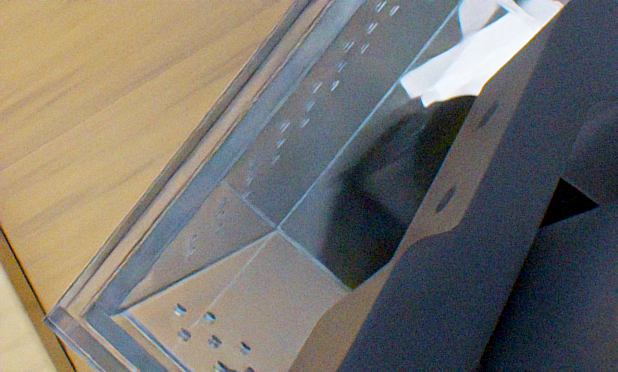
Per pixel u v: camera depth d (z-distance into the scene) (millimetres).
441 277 68
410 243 80
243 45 242
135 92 250
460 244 70
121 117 250
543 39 83
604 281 59
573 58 82
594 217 67
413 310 66
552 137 77
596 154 87
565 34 83
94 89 253
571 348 57
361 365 63
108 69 252
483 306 68
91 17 254
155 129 248
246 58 241
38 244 256
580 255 65
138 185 249
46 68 257
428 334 66
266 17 240
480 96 92
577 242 67
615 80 82
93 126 253
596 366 53
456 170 82
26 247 257
